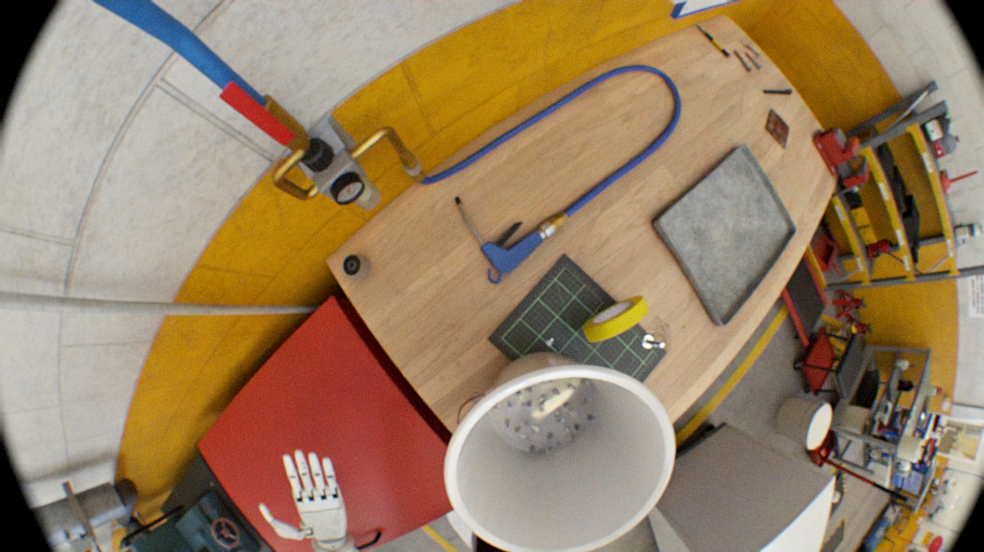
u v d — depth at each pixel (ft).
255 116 0.548
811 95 3.194
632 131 1.987
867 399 3.775
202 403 1.843
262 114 0.562
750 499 2.388
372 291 1.906
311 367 1.885
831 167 1.929
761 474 2.638
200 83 0.449
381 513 1.793
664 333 1.873
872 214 3.095
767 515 1.959
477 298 1.899
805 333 4.435
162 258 0.733
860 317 4.393
